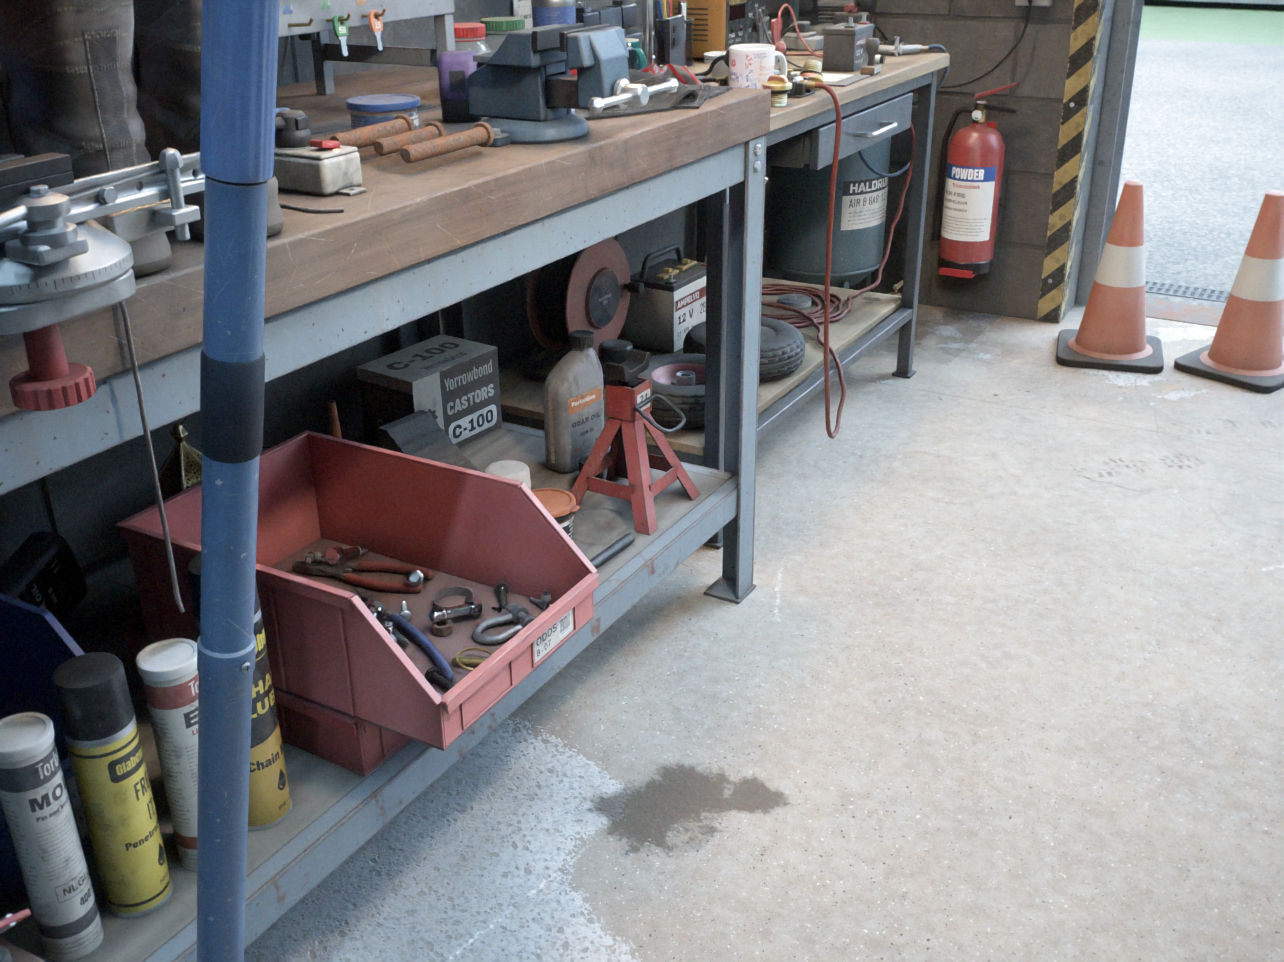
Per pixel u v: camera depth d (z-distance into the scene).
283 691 1.457
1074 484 2.610
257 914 1.279
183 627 1.511
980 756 1.803
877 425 2.916
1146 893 1.552
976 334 3.492
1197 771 1.763
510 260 1.423
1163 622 2.119
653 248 3.220
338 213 1.196
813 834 1.661
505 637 1.530
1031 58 3.341
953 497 2.565
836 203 3.341
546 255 1.483
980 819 1.682
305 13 1.528
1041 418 2.935
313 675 1.417
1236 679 1.964
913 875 1.589
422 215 1.260
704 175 1.782
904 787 1.744
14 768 1.098
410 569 1.685
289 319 1.148
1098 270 3.231
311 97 1.899
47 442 0.958
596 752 1.825
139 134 0.975
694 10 2.808
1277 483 2.597
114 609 1.791
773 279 3.316
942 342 3.437
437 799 1.739
